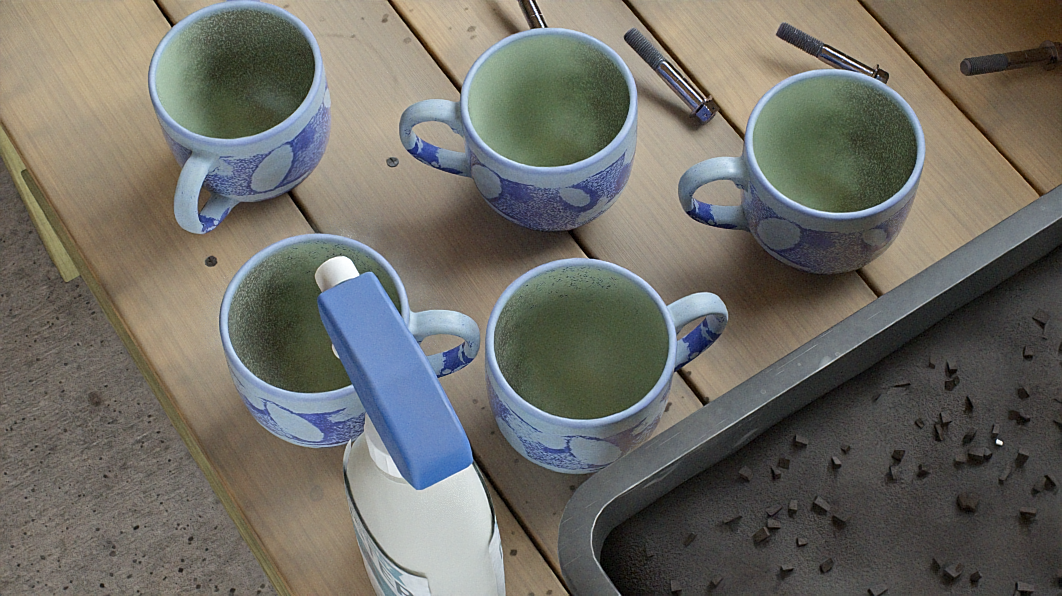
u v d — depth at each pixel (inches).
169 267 37.23
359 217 37.77
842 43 39.84
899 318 31.39
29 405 72.78
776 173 37.44
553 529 34.38
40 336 74.30
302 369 35.71
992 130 38.70
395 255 37.32
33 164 38.49
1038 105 39.00
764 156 36.96
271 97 38.54
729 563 30.26
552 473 34.94
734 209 36.52
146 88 39.42
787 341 36.28
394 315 26.76
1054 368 31.90
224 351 32.73
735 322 36.50
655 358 34.35
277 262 33.97
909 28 40.03
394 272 33.32
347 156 38.51
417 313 33.35
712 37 39.95
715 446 30.62
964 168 38.23
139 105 39.21
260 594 68.84
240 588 68.96
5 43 40.06
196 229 35.38
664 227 37.59
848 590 29.95
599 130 37.80
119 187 38.19
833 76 35.45
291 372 35.65
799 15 40.22
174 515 70.43
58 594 68.89
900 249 37.29
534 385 35.43
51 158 38.56
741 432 30.84
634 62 39.64
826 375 31.20
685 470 30.61
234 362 32.37
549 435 32.27
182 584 69.05
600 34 40.01
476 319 36.58
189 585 69.03
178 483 71.08
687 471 30.69
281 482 34.89
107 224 37.75
